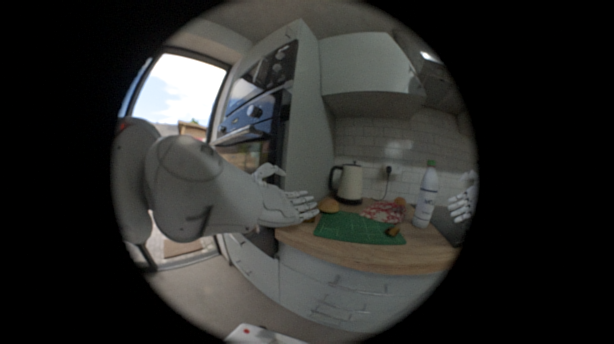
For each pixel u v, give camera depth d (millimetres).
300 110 354
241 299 399
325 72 472
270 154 296
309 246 236
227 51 494
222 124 542
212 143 469
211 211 68
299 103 344
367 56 307
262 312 321
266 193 161
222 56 538
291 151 335
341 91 438
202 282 398
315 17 284
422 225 188
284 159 326
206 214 73
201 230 81
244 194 93
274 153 287
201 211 62
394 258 130
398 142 518
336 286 167
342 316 152
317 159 514
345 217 378
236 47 508
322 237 264
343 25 313
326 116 589
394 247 165
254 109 319
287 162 324
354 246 212
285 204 173
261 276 420
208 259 709
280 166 322
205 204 57
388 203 461
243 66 533
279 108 278
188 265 487
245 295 453
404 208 353
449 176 241
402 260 112
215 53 461
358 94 415
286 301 330
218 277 542
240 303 355
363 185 675
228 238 616
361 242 219
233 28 320
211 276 516
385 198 580
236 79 573
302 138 382
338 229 297
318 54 467
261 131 307
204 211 66
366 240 223
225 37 355
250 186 105
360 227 295
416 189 440
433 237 114
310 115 419
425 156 392
